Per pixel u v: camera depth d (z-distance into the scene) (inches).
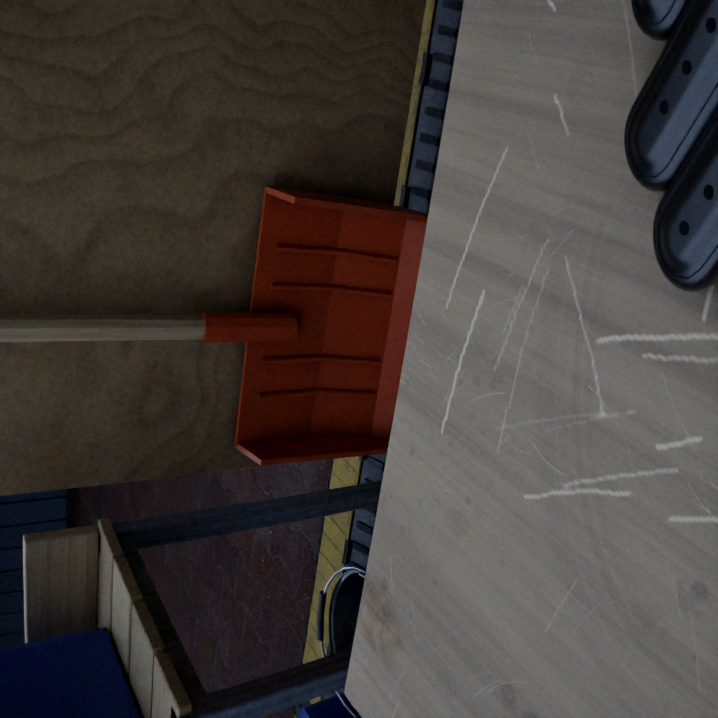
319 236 43.10
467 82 9.92
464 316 10.09
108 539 39.01
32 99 31.58
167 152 36.63
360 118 43.45
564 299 8.59
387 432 49.41
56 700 33.22
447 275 10.37
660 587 7.46
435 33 58.23
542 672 8.90
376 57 42.82
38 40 30.93
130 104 34.64
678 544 7.28
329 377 46.64
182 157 37.24
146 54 34.36
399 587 11.43
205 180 38.45
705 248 6.43
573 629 8.49
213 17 35.90
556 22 8.53
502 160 9.40
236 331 39.87
